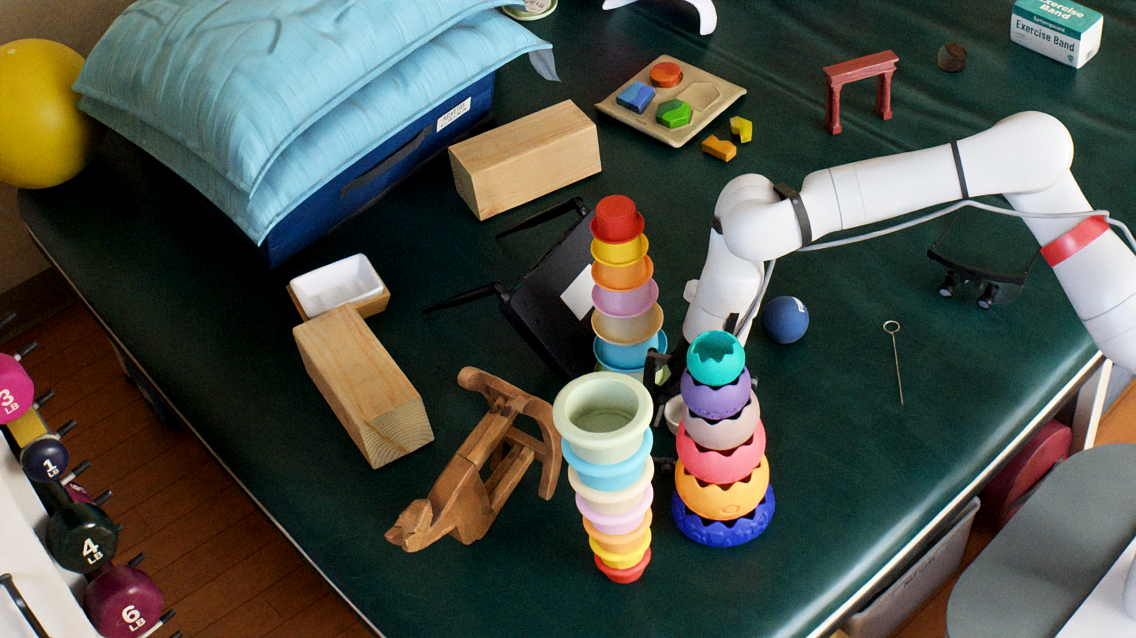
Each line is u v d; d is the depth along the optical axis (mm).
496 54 2094
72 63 2142
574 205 1879
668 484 1619
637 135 2204
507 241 2019
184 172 1936
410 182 2152
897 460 1615
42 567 1075
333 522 1606
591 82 2336
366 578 1538
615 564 1474
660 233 2008
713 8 2423
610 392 1403
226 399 1786
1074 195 1527
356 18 1933
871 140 2141
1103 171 2020
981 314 1803
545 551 1549
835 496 1580
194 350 1868
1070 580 1652
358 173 2016
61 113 2087
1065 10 2259
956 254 1907
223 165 1835
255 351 1860
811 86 2270
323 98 1878
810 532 1539
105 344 2590
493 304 1910
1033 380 1703
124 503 2249
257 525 2202
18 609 1070
